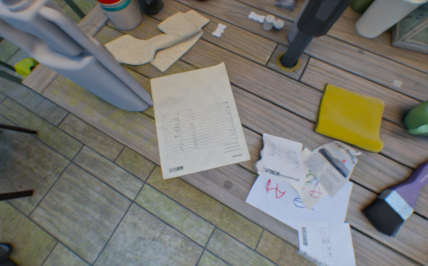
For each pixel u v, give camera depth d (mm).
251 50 413
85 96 385
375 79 384
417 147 339
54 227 975
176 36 397
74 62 204
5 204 1015
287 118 362
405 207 292
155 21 444
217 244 935
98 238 955
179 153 343
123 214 988
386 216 288
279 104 371
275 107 370
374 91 376
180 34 400
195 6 457
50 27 160
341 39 418
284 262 906
